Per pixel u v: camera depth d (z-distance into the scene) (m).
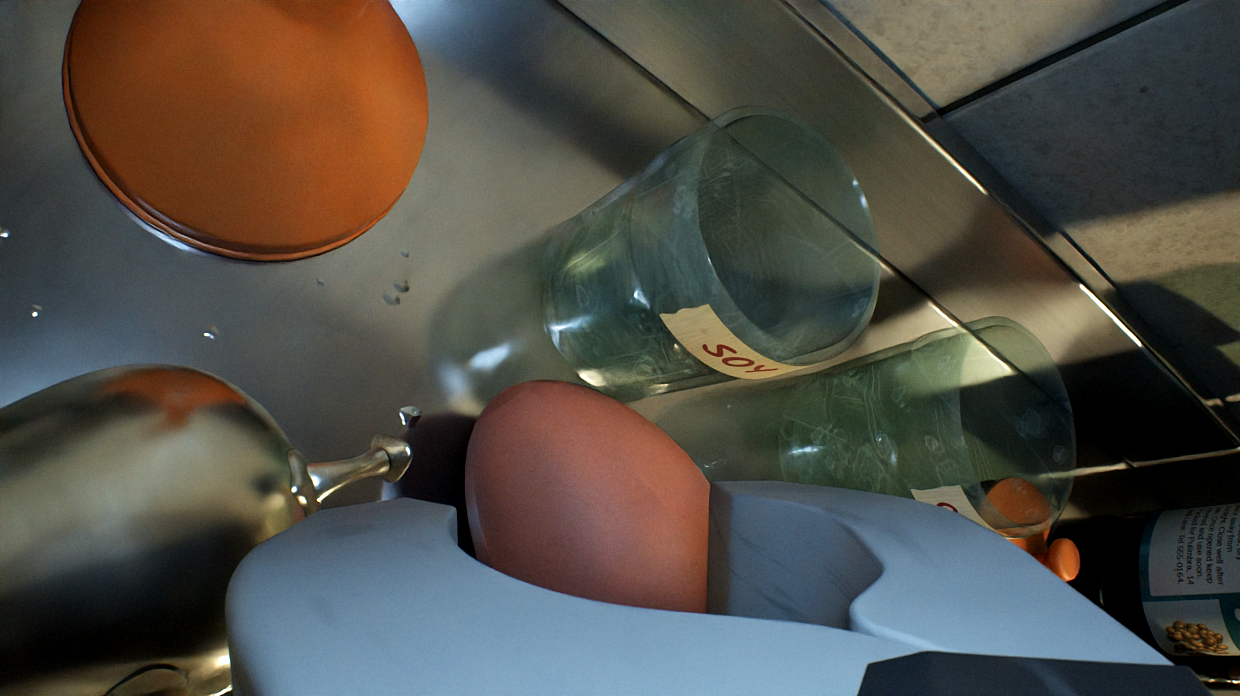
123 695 0.133
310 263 0.229
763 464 0.304
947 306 0.379
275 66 0.189
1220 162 0.291
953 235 0.338
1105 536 0.425
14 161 0.193
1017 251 0.335
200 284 0.212
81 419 0.139
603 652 0.073
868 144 0.310
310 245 0.223
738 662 0.072
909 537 0.100
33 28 0.200
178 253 0.211
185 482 0.141
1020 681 0.064
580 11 0.295
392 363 0.237
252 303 0.219
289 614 0.079
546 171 0.279
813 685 0.068
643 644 0.075
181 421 0.148
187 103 0.192
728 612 0.136
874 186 0.328
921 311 0.374
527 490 0.203
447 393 0.244
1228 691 0.478
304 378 0.222
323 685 0.067
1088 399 0.409
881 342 0.354
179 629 0.137
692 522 0.208
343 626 0.077
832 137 0.312
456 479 0.240
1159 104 0.279
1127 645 0.073
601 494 0.201
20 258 0.190
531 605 0.082
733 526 0.134
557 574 0.199
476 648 0.074
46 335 0.190
